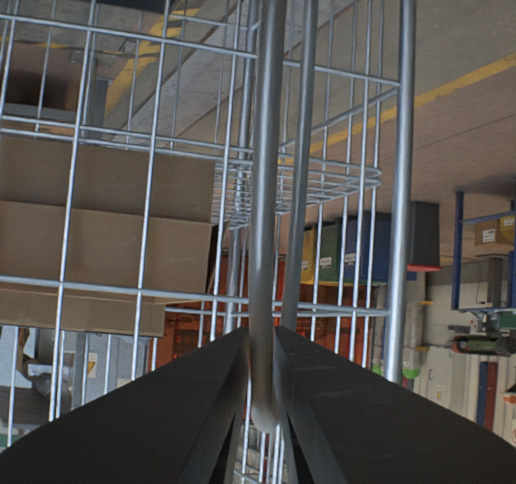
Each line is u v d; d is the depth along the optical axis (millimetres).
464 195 5789
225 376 115
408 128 1096
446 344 10465
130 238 987
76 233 968
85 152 992
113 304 1338
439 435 90
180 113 4161
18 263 950
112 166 1000
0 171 959
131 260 989
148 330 1356
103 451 86
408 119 1098
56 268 963
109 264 981
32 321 1288
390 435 91
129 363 14494
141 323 1352
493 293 9123
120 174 1003
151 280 997
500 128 3968
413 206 6159
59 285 938
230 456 125
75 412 97
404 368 10847
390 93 1148
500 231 5289
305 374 115
